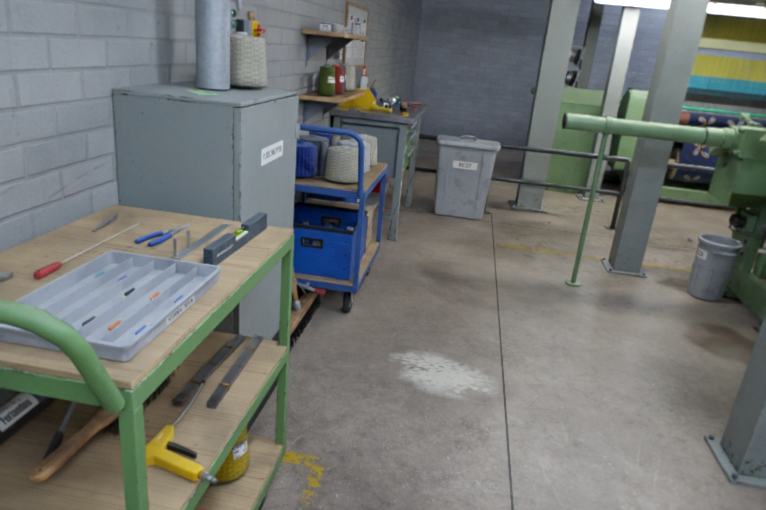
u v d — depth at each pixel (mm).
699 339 3139
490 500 1864
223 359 1490
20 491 1032
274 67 2789
